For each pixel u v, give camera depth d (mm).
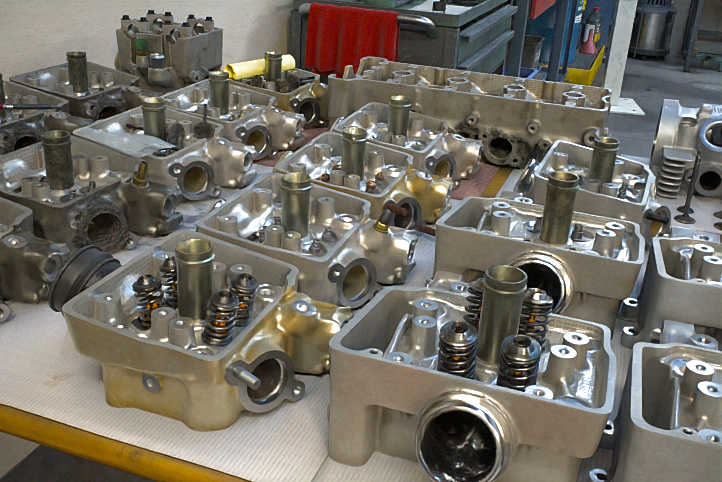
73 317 553
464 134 1161
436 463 489
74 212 778
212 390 551
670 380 537
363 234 765
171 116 1061
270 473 531
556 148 996
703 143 1043
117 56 1379
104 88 1234
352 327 541
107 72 1242
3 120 1031
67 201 816
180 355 540
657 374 568
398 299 623
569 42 4834
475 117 1118
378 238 759
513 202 819
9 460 1463
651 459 454
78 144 918
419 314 575
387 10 2041
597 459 564
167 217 854
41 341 663
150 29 1402
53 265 712
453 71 1262
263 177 827
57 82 1166
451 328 522
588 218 796
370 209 844
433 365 550
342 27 2001
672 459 449
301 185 727
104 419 574
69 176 829
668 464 452
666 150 1069
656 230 913
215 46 1381
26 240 715
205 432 567
